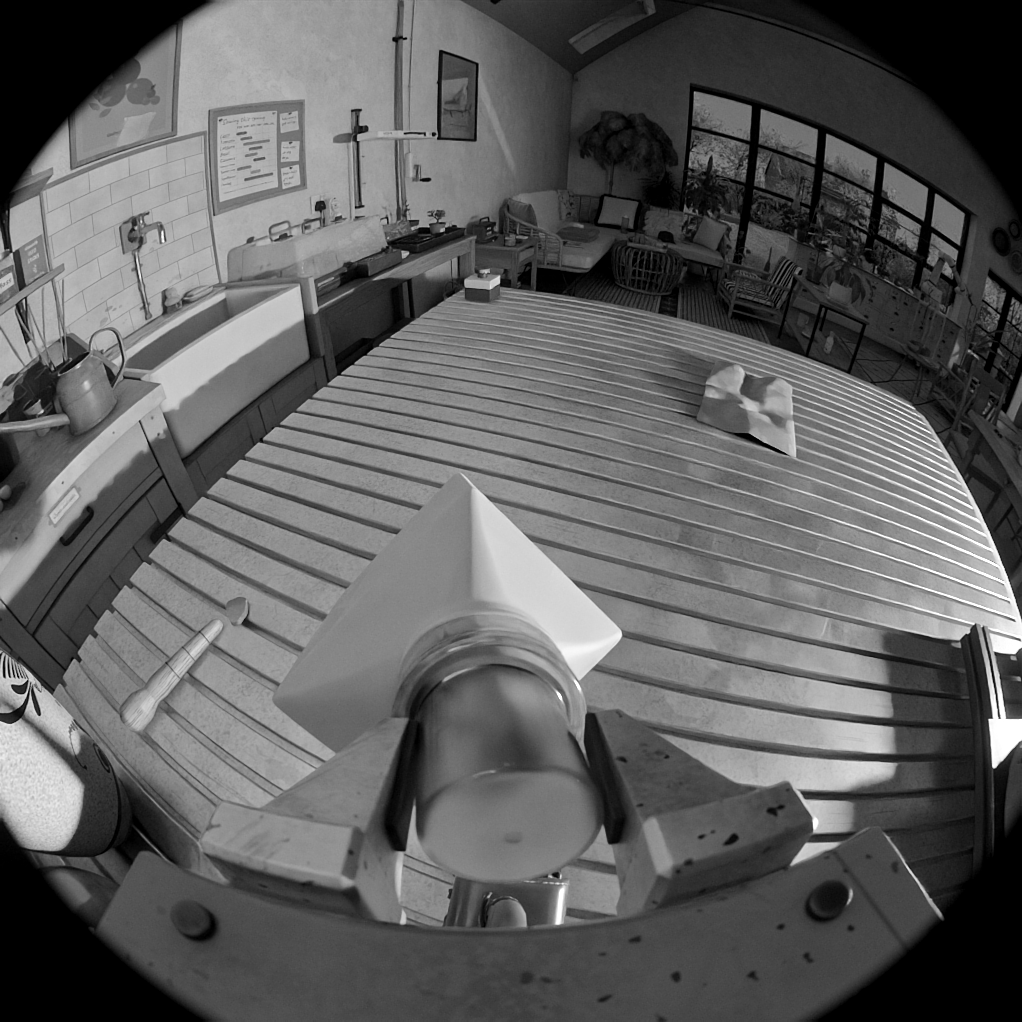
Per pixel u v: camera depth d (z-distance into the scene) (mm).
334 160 1451
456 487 178
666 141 3772
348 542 473
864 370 3249
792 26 1828
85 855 132
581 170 4583
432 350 820
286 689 141
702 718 339
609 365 794
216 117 789
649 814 54
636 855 50
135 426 637
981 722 252
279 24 675
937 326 3568
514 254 2722
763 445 636
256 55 721
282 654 371
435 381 729
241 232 1209
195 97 652
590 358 815
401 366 771
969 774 223
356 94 1310
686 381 777
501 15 1733
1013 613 368
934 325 3589
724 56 2680
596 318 977
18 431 392
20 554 401
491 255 2781
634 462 587
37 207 385
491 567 131
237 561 445
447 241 1823
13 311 471
